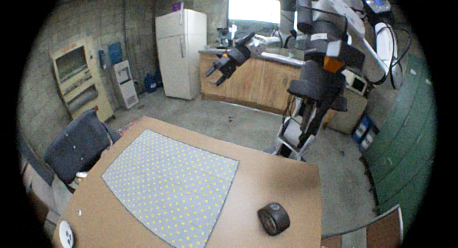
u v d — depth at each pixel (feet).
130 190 0.772
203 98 7.217
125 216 0.578
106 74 4.667
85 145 1.333
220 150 1.238
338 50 0.260
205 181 0.958
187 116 5.827
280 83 5.038
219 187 0.922
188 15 4.061
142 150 1.147
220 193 0.881
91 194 0.579
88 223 0.335
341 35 0.244
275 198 0.840
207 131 5.041
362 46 0.334
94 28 2.357
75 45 1.531
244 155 1.197
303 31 0.518
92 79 3.356
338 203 2.364
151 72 8.363
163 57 5.659
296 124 1.833
